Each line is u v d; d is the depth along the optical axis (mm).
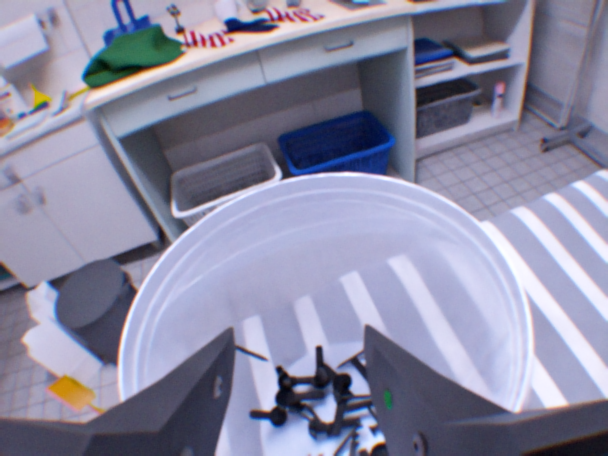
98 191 1459
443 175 1865
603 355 294
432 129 1934
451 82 2043
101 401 1294
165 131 1831
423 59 1618
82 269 1342
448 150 2004
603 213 409
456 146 2018
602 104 1690
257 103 1891
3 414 1285
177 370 89
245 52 1166
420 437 73
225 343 106
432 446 69
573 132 1781
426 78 1683
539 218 424
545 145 1819
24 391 1358
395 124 1726
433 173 1889
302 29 1143
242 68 1200
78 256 1634
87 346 1493
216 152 2006
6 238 1430
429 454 70
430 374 86
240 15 1458
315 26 1147
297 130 1911
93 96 1099
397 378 88
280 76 1260
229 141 1987
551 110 2116
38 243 1510
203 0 1471
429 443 71
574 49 1727
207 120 1867
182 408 75
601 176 454
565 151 1838
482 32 1943
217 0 1424
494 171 1823
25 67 1323
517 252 399
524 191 1687
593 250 378
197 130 1886
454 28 1885
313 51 1232
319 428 279
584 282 354
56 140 1254
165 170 1822
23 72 1333
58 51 1340
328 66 1306
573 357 303
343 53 1268
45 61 1344
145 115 1197
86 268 1342
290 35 1145
